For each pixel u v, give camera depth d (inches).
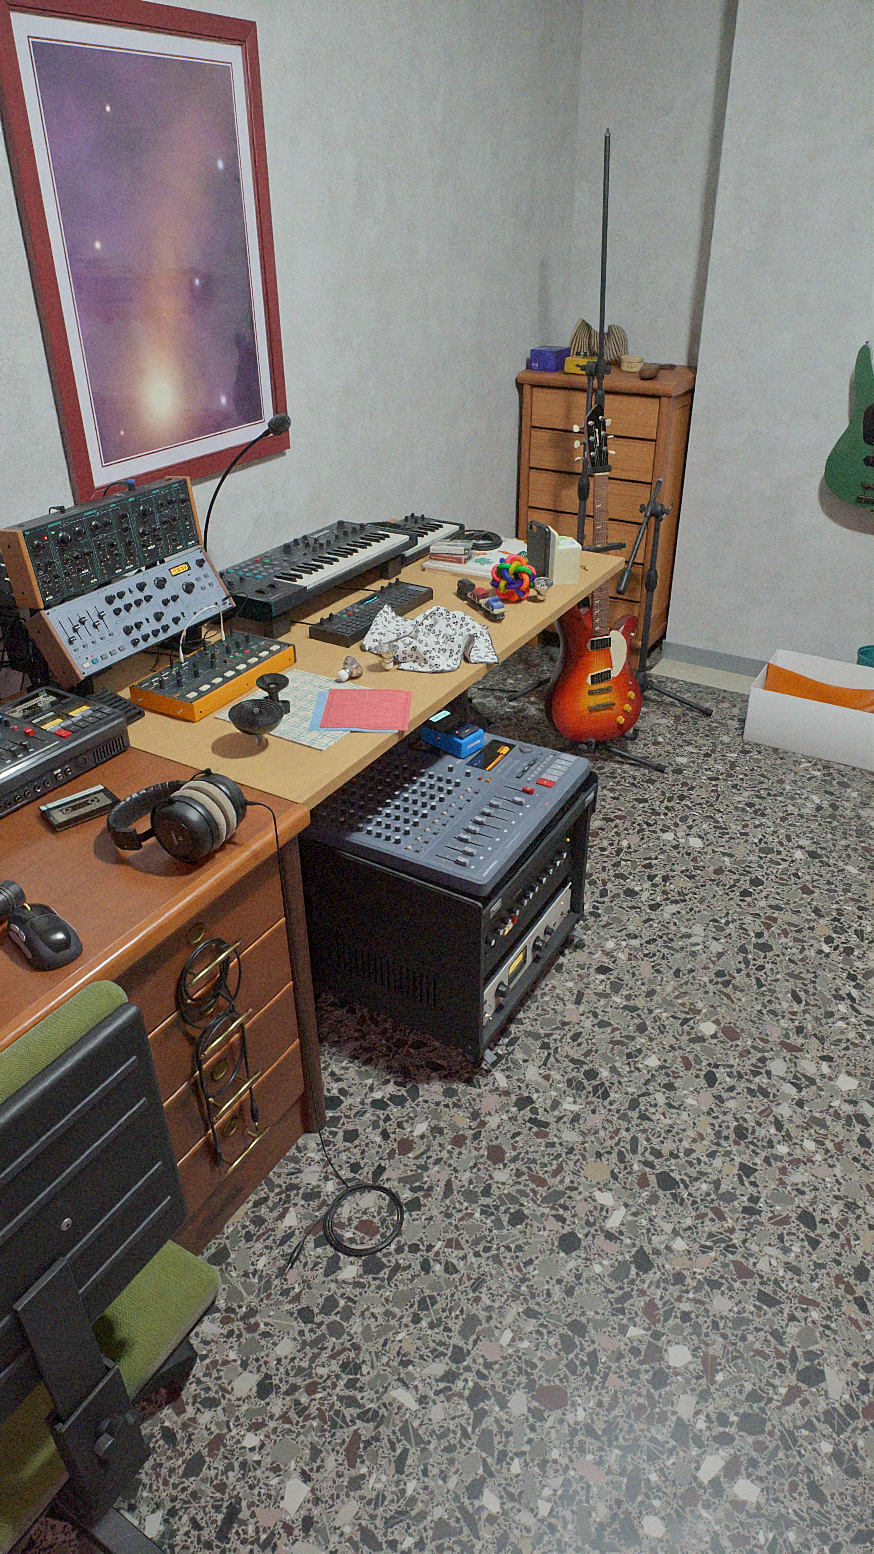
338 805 79.31
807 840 110.01
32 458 74.73
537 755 86.06
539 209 131.67
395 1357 61.39
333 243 97.88
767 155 116.30
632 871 105.29
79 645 69.96
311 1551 52.40
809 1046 83.56
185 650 82.23
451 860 72.79
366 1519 53.71
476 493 137.04
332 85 91.87
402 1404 58.96
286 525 103.10
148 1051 38.75
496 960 79.60
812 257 118.74
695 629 148.58
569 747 124.23
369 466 113.25
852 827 112.17
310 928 82.72
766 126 115.01
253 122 83.68
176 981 56.71
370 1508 54.17
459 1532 53.14
